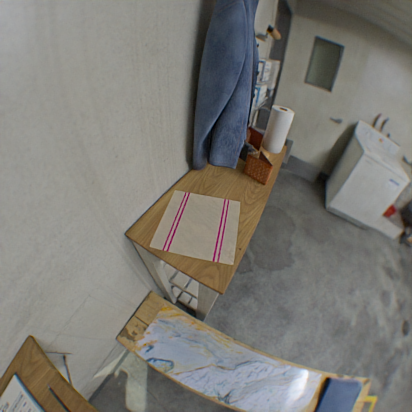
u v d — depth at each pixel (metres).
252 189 0.662
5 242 0.181
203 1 0.297
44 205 0.246
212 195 0.626
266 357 0.661
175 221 0.539
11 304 0.194
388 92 1.145
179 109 0.491
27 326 0.233
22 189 0.196
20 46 0.084
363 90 1.353
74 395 0.174
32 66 0.122
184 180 0.671
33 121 0.172
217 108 0.463
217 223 0.545
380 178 1.323
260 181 0.687
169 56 0.345
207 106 0.471
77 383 0.450
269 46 0.910
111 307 0.579
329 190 2.049
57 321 0.332
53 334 0.319
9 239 0.189
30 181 0.206
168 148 0.536
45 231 0.262
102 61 0.221
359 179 1.483
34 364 0.186
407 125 1.196
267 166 0.625
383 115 1.368
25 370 0.162
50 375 0.186
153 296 0.848
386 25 0.548
